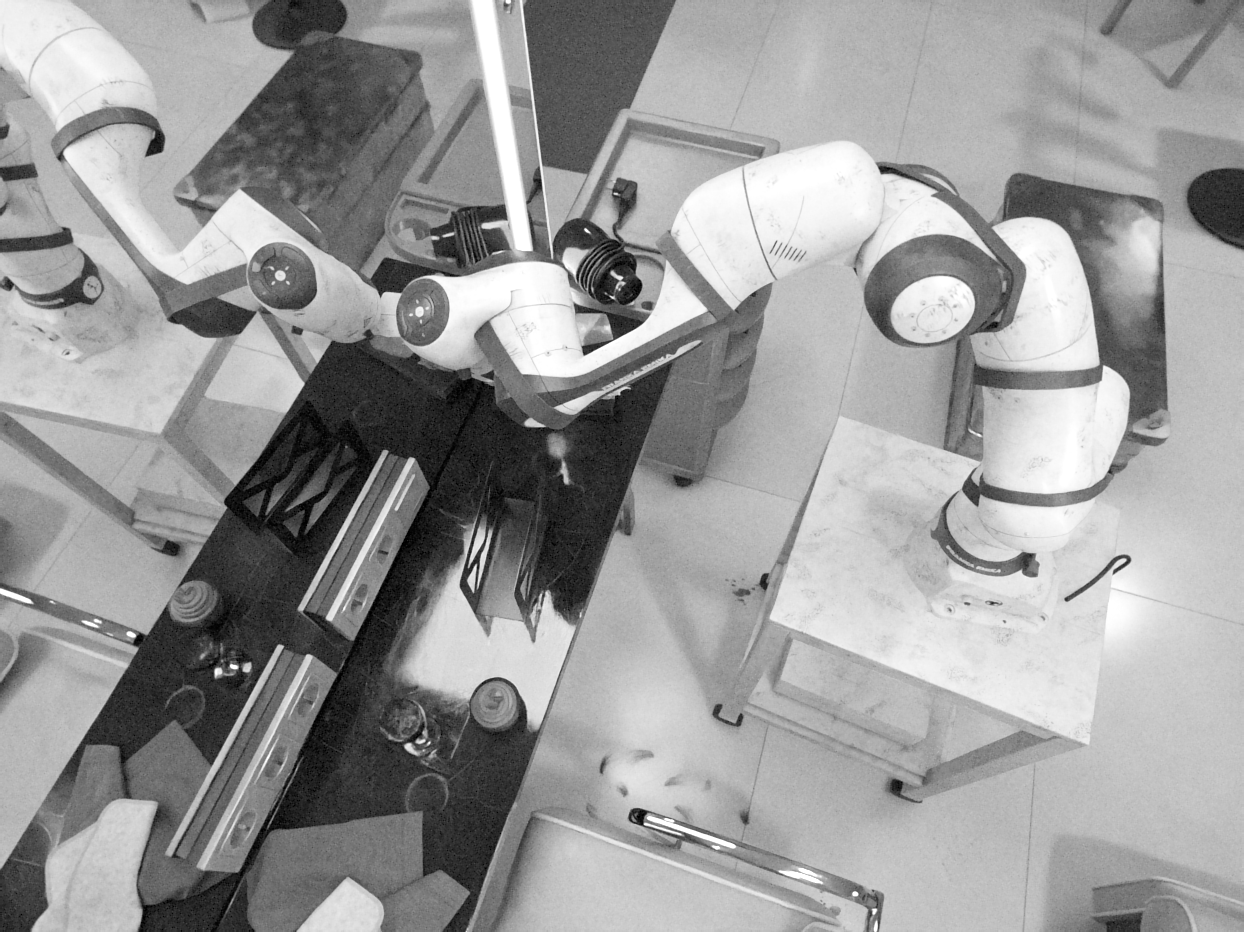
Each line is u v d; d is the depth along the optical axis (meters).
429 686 1.014
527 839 1.267
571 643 1.041
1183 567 2.020
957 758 1.441
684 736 1.833
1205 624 1.947
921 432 2.224
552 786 1.783
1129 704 1.856
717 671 1.905
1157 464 2.166
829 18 3.166
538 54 3.061
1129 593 1.988
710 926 1.189
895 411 2.259
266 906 0.871
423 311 0.785
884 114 2.881
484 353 0.805
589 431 1.198
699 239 0.714
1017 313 0.723
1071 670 1.109
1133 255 2.074
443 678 1.019
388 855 0.918
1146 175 2.712
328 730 0.989
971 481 1.003
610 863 1.228
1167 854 1.703
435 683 1.016
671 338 0.745
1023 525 0.828
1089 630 1.137
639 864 1.229
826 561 1.193
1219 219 2.570
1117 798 1.758
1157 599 1.980
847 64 3.023
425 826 0.935
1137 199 2.169
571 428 1.201
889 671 1.136
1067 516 0.817
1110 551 1.195
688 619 1.968
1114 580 2.005
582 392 0.786
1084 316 0.733
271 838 0.920
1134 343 1.935
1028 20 3.145
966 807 1.752
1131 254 2.075
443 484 1.157
